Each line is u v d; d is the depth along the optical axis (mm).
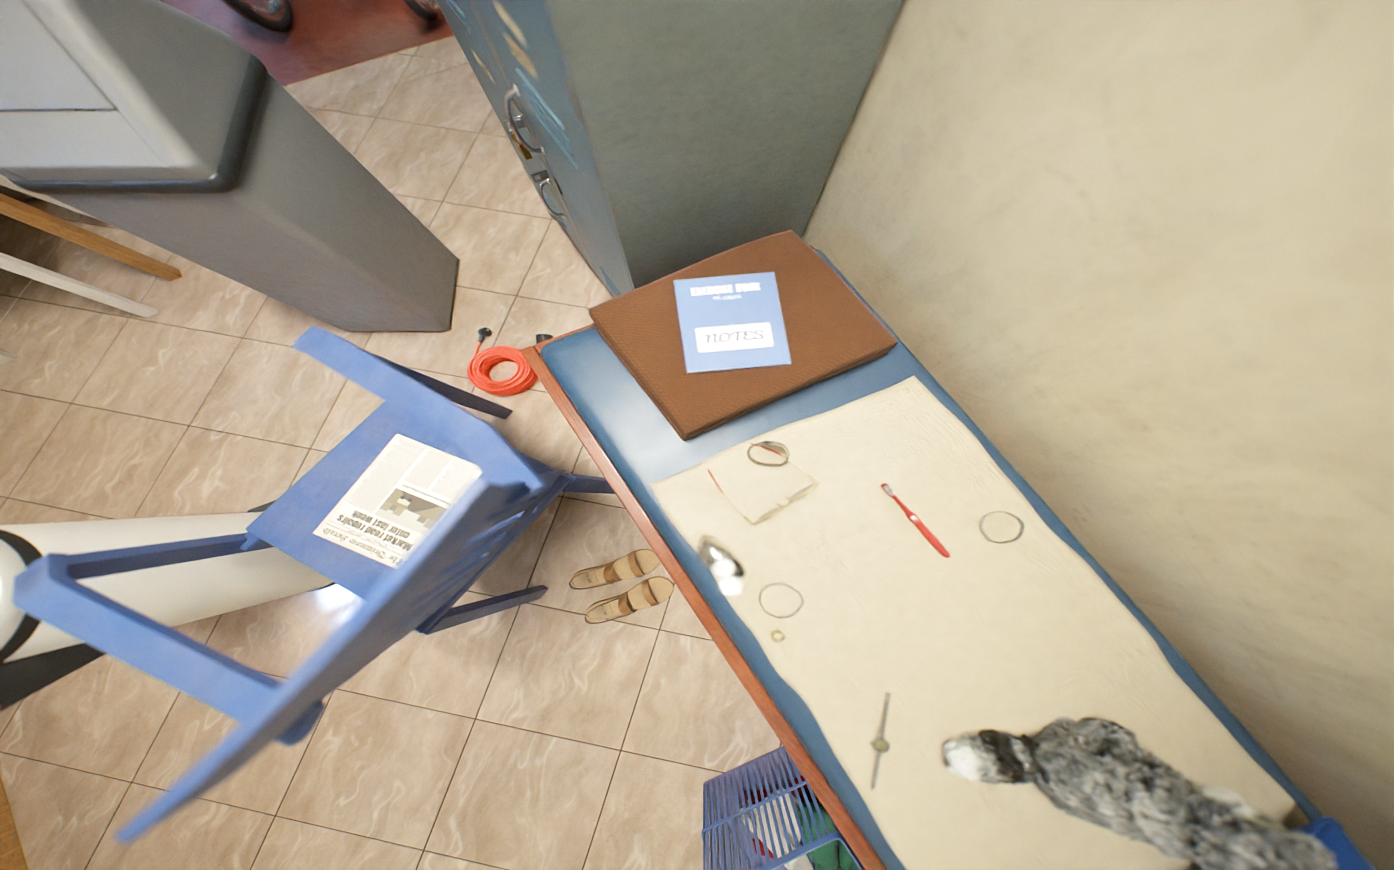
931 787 563
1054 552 628
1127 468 562
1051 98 397
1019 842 549
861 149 617
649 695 1035
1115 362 492
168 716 1030
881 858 557
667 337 618
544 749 1011
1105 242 429
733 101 481
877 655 599
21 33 498
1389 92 258
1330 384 354
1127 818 464
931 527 638
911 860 545
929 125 510
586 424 705
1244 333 381
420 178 1371
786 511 644
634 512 722
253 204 694
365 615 313
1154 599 658
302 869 960
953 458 660
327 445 1177
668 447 668
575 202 775
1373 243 295
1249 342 382
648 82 421
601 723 1022
